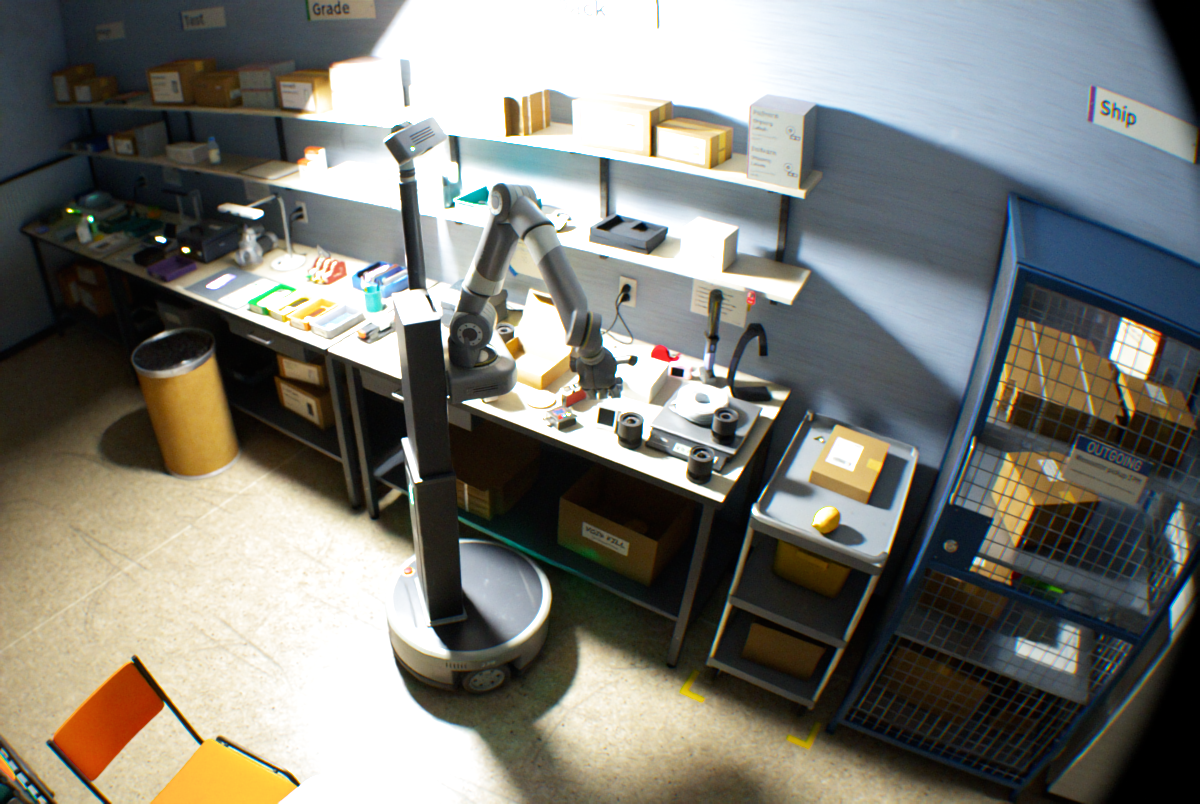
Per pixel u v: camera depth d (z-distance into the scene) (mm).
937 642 1764
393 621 2611
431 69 2937
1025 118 1479
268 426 4193
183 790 1856
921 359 2051
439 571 2446
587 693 2513
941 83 1639
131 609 3080
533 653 2567
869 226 2017
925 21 1586
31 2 4542
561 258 1739
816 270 2218
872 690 2098
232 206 3509
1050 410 1319
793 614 2089
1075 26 1222
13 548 3455
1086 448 1191
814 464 2194
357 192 3207
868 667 1899
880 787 1868
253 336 3348
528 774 2256
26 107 4812
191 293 3626
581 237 2569
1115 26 1114
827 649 2290
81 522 3606
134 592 3169
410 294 2142
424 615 2609
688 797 2060
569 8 2397
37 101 4861
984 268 1770
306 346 3103
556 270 1728
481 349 2218
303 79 3076
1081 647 1518
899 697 2035
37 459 4110
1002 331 1290
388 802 2222
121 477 3905
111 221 4588
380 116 2954
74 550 3427
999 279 1638
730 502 2867
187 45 3931
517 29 2585
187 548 3399
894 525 1893
